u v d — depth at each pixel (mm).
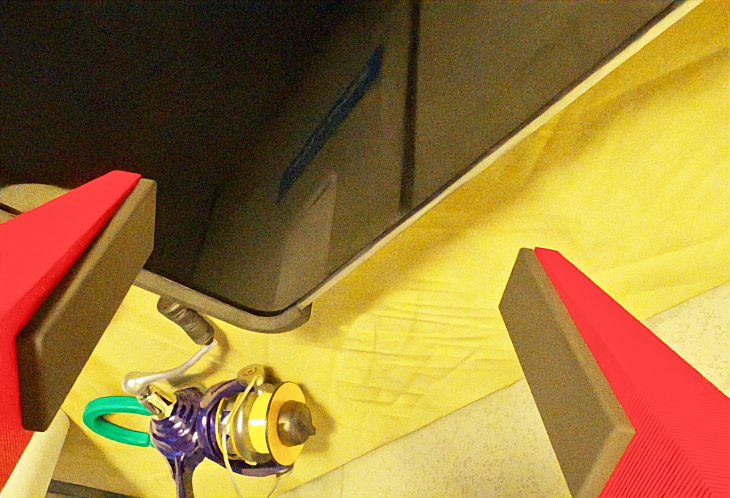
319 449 452
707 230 230
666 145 198
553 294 68
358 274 268
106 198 65
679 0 122
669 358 58
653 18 126
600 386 55
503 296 81
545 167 210
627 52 131
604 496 54
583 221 230
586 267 253
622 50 130
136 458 497
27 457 384
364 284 274
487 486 484
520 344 73
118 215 64
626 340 59
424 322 297
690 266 248
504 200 224
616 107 188
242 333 318
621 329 61
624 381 54
